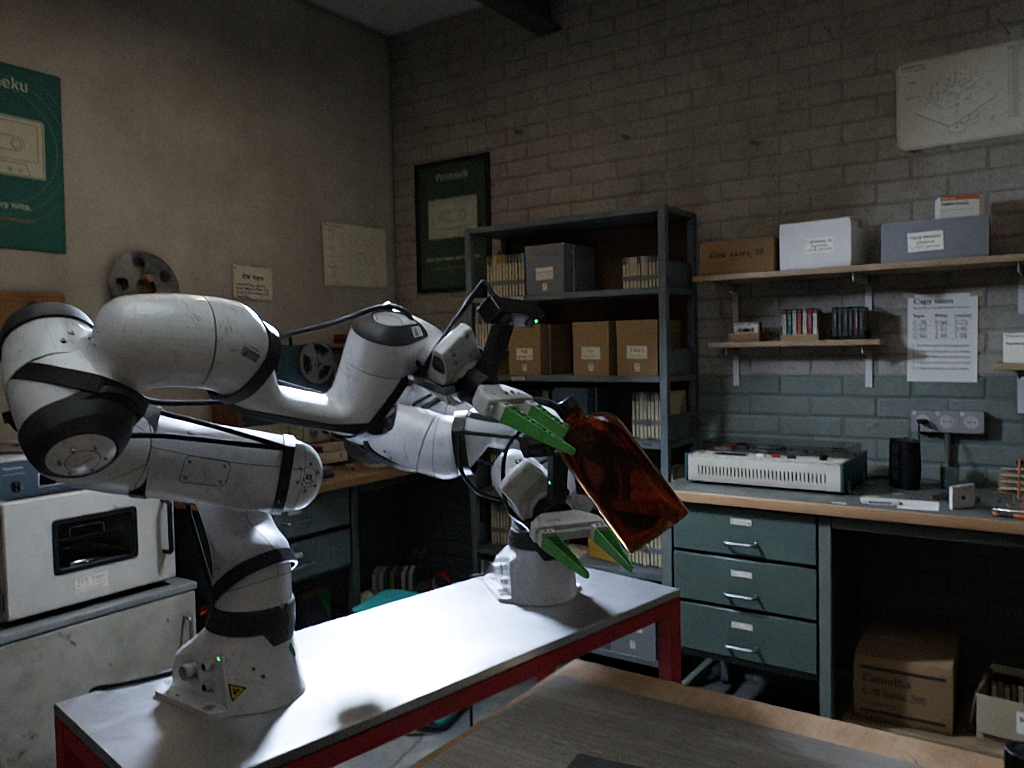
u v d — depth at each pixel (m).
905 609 2.828
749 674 3.157
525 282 3.417
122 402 0.865
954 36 2.663
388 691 1.196
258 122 3.409
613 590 1.664
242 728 1.088
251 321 0.956
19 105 2.631
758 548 2.498
